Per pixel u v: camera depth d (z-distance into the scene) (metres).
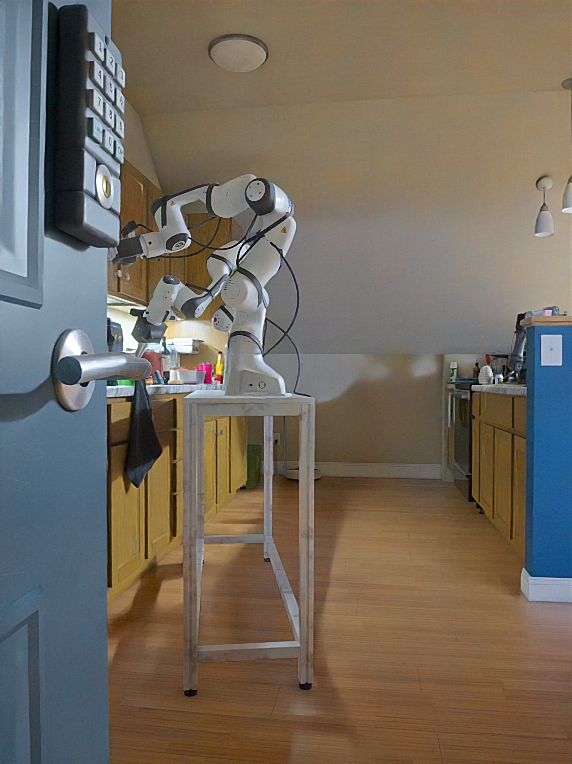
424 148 4.089
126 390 2.378
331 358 5.816
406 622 2.284
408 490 5.068
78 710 0.459
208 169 4.373
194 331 4.192
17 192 0.373
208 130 4.134
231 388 1.930
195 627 1.733
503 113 3.845
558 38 3.118
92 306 0.486
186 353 4.075
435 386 5.677
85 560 0.474
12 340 0.370
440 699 1.720
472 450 4.099
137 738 1.522
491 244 4.651
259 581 2.755
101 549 0.505
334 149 4.159
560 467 2.498
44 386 0.410
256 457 5.255
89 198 0.426
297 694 1.751
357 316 5.393
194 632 1.733
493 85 3.647
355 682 1.822
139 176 3.281
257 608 2.425
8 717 0.358
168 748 1.481
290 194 4.475
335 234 4.720
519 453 2.818
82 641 0.467
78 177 0.414
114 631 2.186
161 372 3.466
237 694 1.749
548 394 2.504
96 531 0.495
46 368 0.412
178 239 2.100
